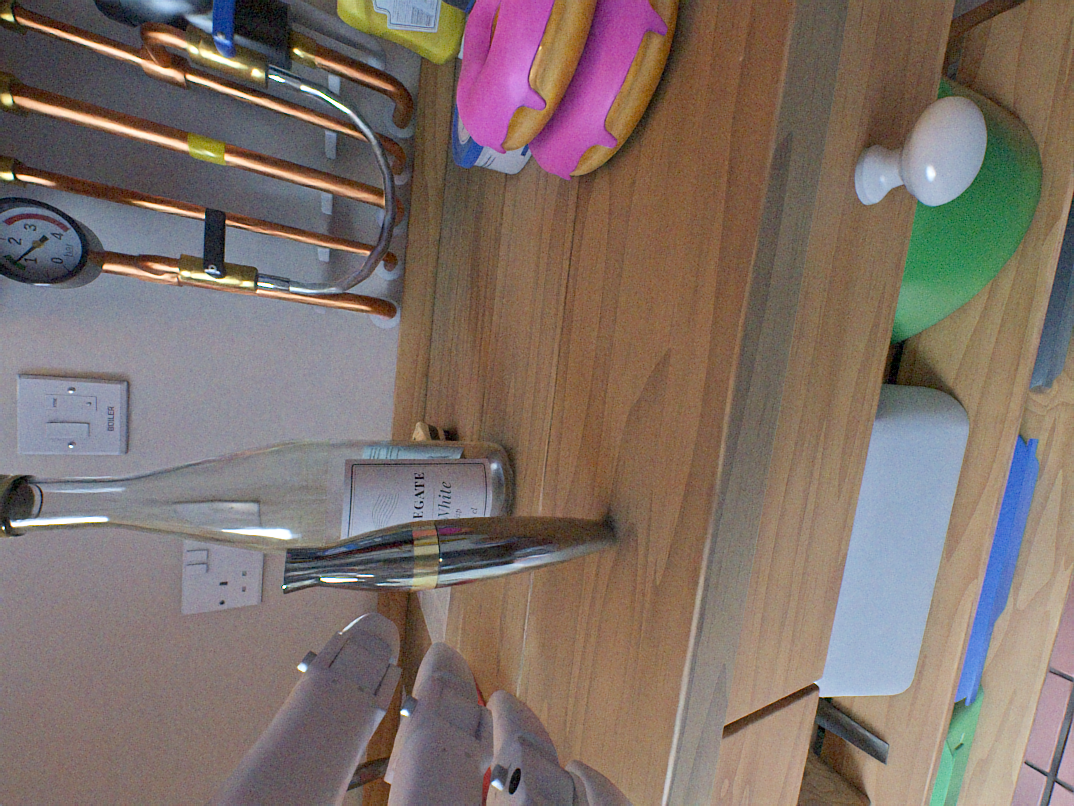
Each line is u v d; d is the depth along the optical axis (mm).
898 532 352
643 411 183
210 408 488
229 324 485
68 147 405
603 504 205
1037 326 335
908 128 193
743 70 146
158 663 499
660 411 174
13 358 408
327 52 427
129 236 435
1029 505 574
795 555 200
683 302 166
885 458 334
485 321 379
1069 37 326
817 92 142
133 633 484
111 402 439
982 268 348
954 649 367
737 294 144
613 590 195
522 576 281
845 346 194
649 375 181
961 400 372
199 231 461
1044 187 334
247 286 381
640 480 182
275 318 506
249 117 467
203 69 443
